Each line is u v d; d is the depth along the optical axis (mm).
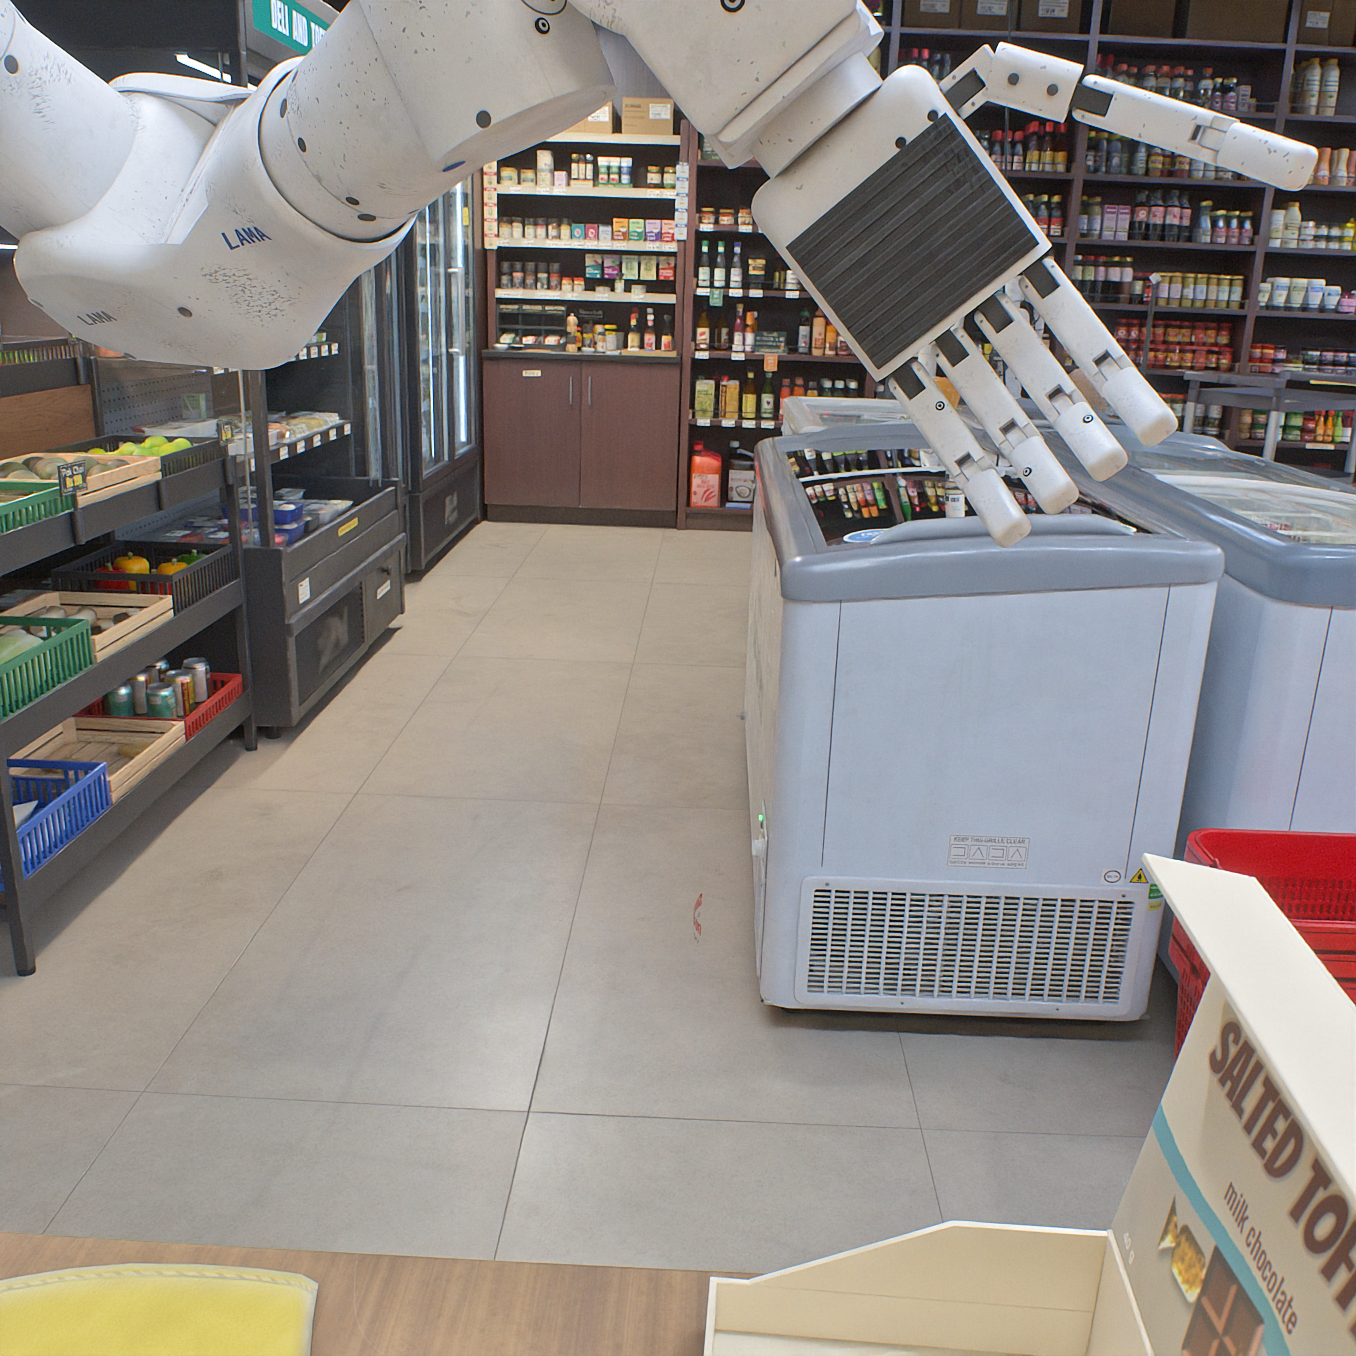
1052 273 456
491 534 6240
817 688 1921
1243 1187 293
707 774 3253
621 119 6299
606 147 6329
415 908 2508
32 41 574
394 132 477
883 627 1889
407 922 2452
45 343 2843
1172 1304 314
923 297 457
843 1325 378
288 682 3302
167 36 2837
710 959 2355
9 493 2375
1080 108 432
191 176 623
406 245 4800
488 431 6365
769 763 2120
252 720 3280
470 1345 376
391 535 4299
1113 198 6334
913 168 444
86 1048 2013
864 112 443
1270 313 6099
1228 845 1916
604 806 3031
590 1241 1645
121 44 2844
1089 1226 1699
